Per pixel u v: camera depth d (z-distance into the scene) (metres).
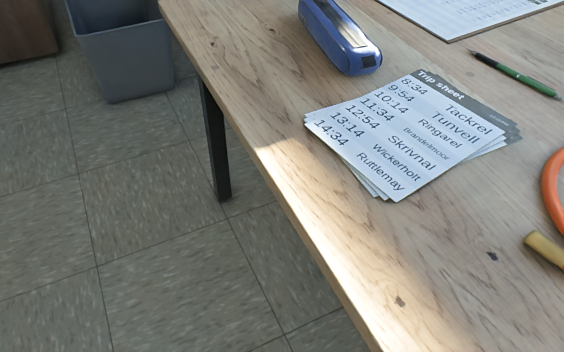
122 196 1.230
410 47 0.707
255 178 1.278
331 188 0.485
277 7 0.816
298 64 0.671
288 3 0.828
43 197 1.228
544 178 0.483
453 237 0.436
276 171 0.504
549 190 0.468
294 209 0.463
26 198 1.225
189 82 1.641
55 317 0.971
